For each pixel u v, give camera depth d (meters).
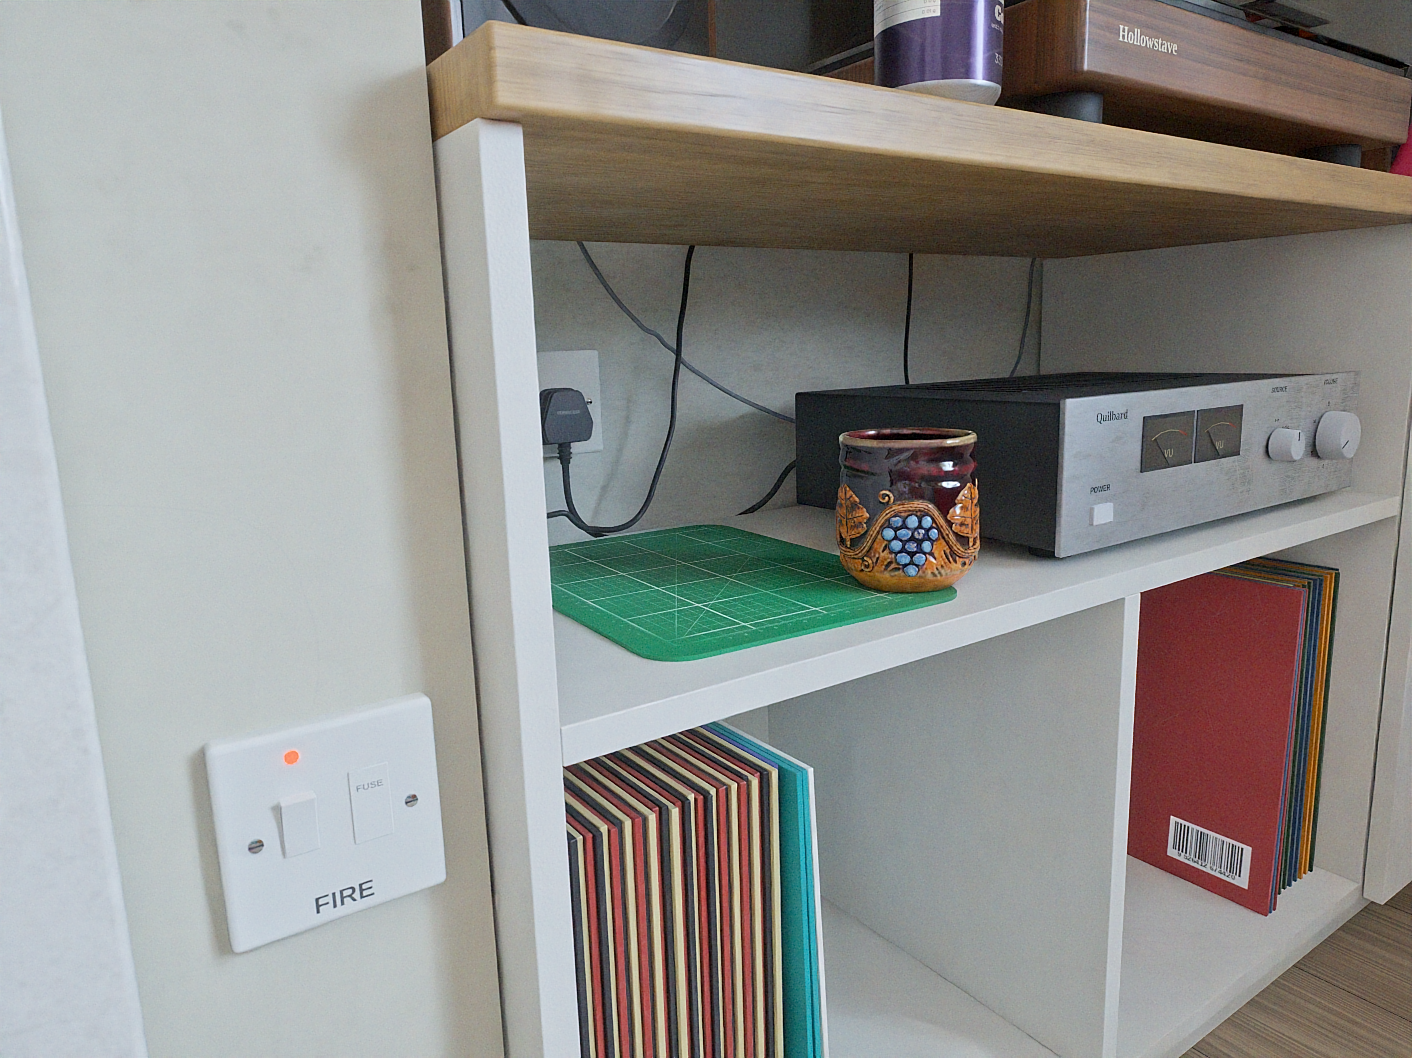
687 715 0.442
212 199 0.342
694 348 0.895
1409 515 0.875
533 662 0.393
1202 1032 0.882
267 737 0.369
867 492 0.576
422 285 0.388
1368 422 0.891
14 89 0.306
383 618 0.397
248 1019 0.387
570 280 0.815
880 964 0.851
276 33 0.346
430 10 0.472
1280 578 0.900
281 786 0.374
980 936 0.788
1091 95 0.545
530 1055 0.436
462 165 0.367
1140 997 0.798
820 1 0.925
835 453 0.811
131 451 0.338
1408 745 0.919
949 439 0.563
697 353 0.898
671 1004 0.513
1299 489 0.817
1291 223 0.817
